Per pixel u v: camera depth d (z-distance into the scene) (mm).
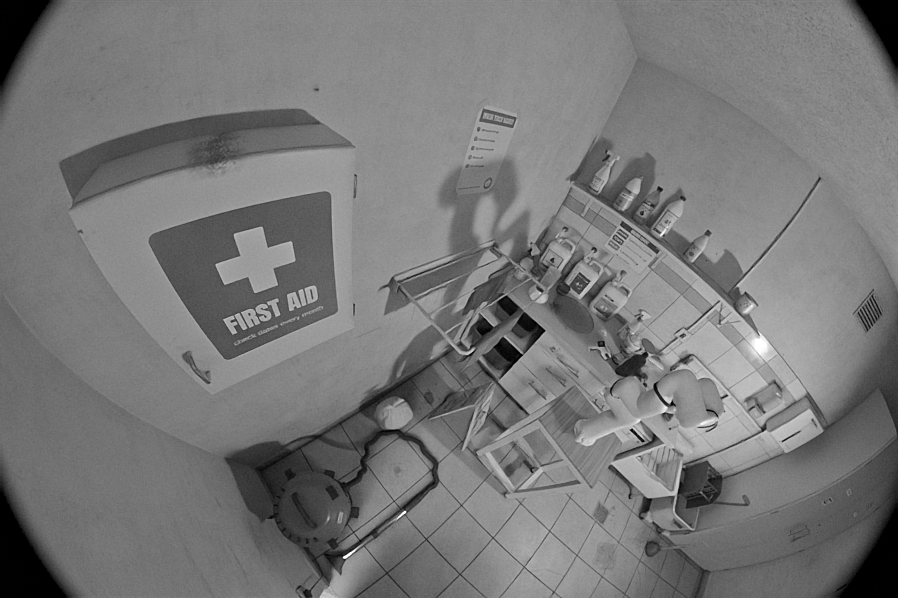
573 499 1406
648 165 1150
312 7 226
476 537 1143
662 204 1171
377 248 713
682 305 1241
